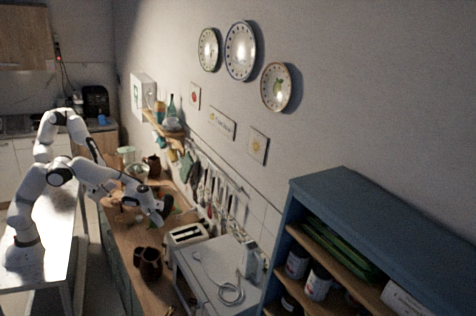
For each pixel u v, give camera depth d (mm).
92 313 2450
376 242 767
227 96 1720
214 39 1701
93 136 3428
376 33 941
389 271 746
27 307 2283
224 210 1961
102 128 3416
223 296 1429
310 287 1052
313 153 1245
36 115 3407
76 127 2086
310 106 1216
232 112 1705
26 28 2864
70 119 2084
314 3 1116
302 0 1160
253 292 1469
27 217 1635
